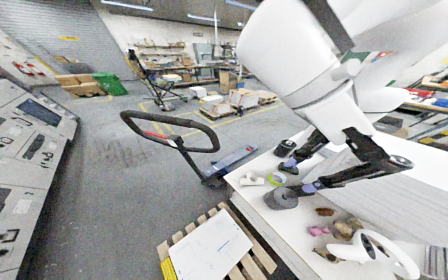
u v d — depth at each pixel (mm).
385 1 149
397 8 150
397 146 303
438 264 284
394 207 280
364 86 335
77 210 1049
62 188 1212
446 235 240
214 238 738
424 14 211
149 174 1368
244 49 123
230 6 5787
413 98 1496
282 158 592
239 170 527
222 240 731
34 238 854
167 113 2719
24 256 768
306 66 117
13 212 826
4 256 687
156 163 1504
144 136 465
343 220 375
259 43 112
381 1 151
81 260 801
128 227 955
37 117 1468
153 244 874
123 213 1036
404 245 328
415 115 2879
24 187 964
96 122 2324
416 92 1676
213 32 6170
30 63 3914
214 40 6463
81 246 858
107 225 964
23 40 3557
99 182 1274
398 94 315
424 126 2432
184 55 6184
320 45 110
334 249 264
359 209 357
